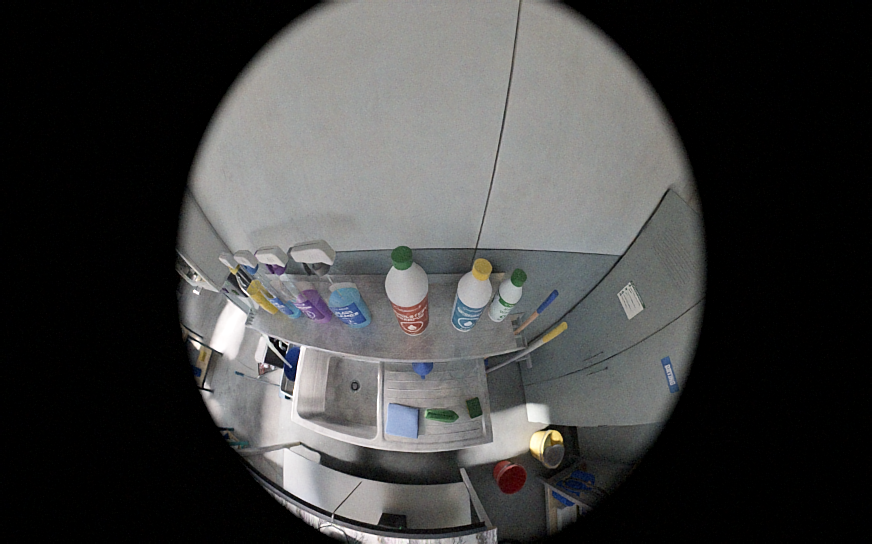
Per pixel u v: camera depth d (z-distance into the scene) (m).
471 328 0.411
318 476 0.485
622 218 0.333
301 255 0.208
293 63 0.073
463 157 0.254
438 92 0.169
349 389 0.827
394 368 0.743
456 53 0.122
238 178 0.157
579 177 0.261
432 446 0.506
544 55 0.102
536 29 0.072
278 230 0.301
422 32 0.095
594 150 0.205
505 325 0.434
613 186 0.256
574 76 0.111
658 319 0.255
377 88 0.152
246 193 0.193
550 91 0.146
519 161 0.255
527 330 1.067
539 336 1.249
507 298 0.354
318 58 0.086
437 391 0.689
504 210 0.339
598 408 0.461
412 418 0.565
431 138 0.226
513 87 0.156
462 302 0.323
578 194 0.294
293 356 0.914
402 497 0.547
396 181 0.278
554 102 0.159
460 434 0.552
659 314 0.254
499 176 0.280
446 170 0.271
